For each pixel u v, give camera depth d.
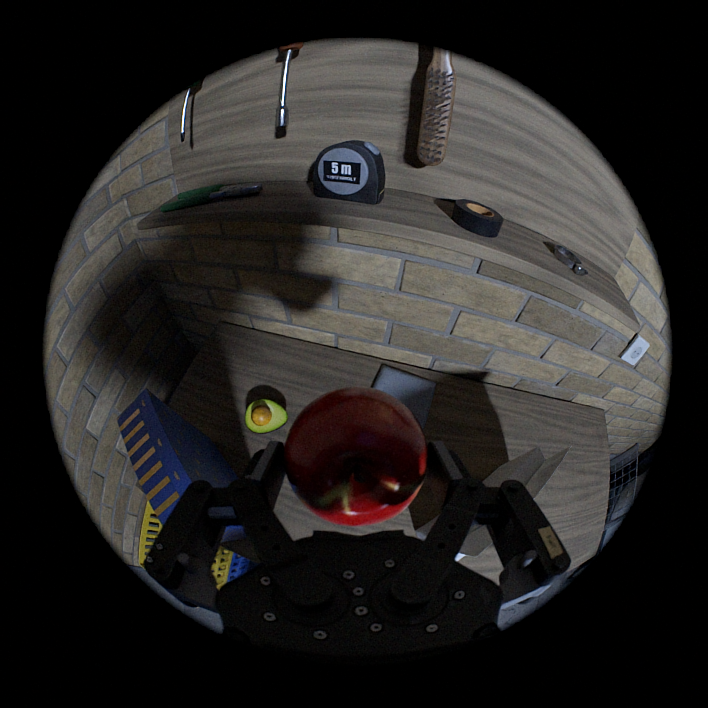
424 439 0.122
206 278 0.519
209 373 0.537
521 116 0.137
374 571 0.054
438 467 0.113
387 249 0.374
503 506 0.080
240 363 0.559
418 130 0.202
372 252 0.388
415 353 0.557
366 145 0.188
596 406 0.517
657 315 0.221
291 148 0.247
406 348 0.553
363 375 0.558
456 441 0.474
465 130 0.185
